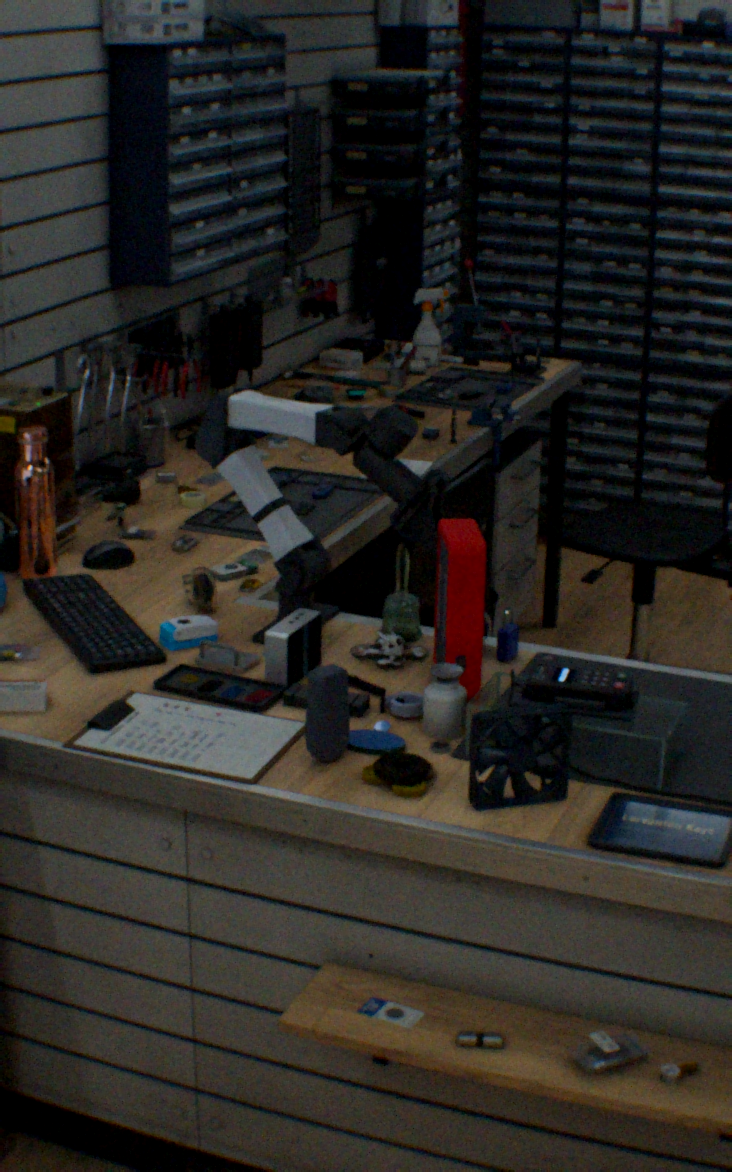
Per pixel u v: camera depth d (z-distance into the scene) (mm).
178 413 4271
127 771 2519
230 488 3811
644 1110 2195
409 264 5300
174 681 2795
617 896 2271
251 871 2533
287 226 4632
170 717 2660
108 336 3894
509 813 2393
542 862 2299
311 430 2864
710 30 5279
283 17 4484
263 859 2517
